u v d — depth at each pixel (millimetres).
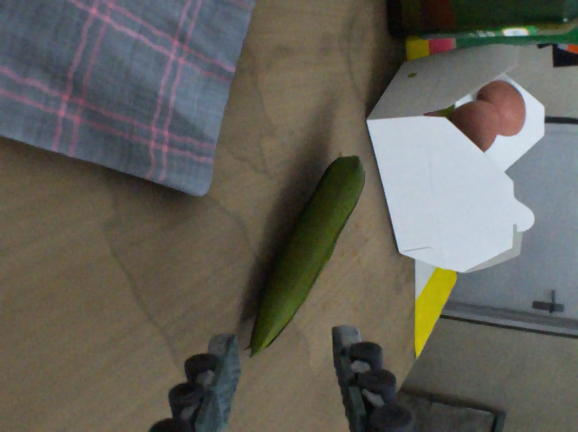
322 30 339
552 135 1532
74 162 171
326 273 378
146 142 190
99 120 169
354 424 135
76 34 156
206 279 248
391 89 453
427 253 502
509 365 1898
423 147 401
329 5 346
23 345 154
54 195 165
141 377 210
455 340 2023
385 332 532
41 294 162
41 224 160
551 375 1786
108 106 173
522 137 511
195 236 238
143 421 211
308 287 287
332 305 394
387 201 486
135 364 206
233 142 259
